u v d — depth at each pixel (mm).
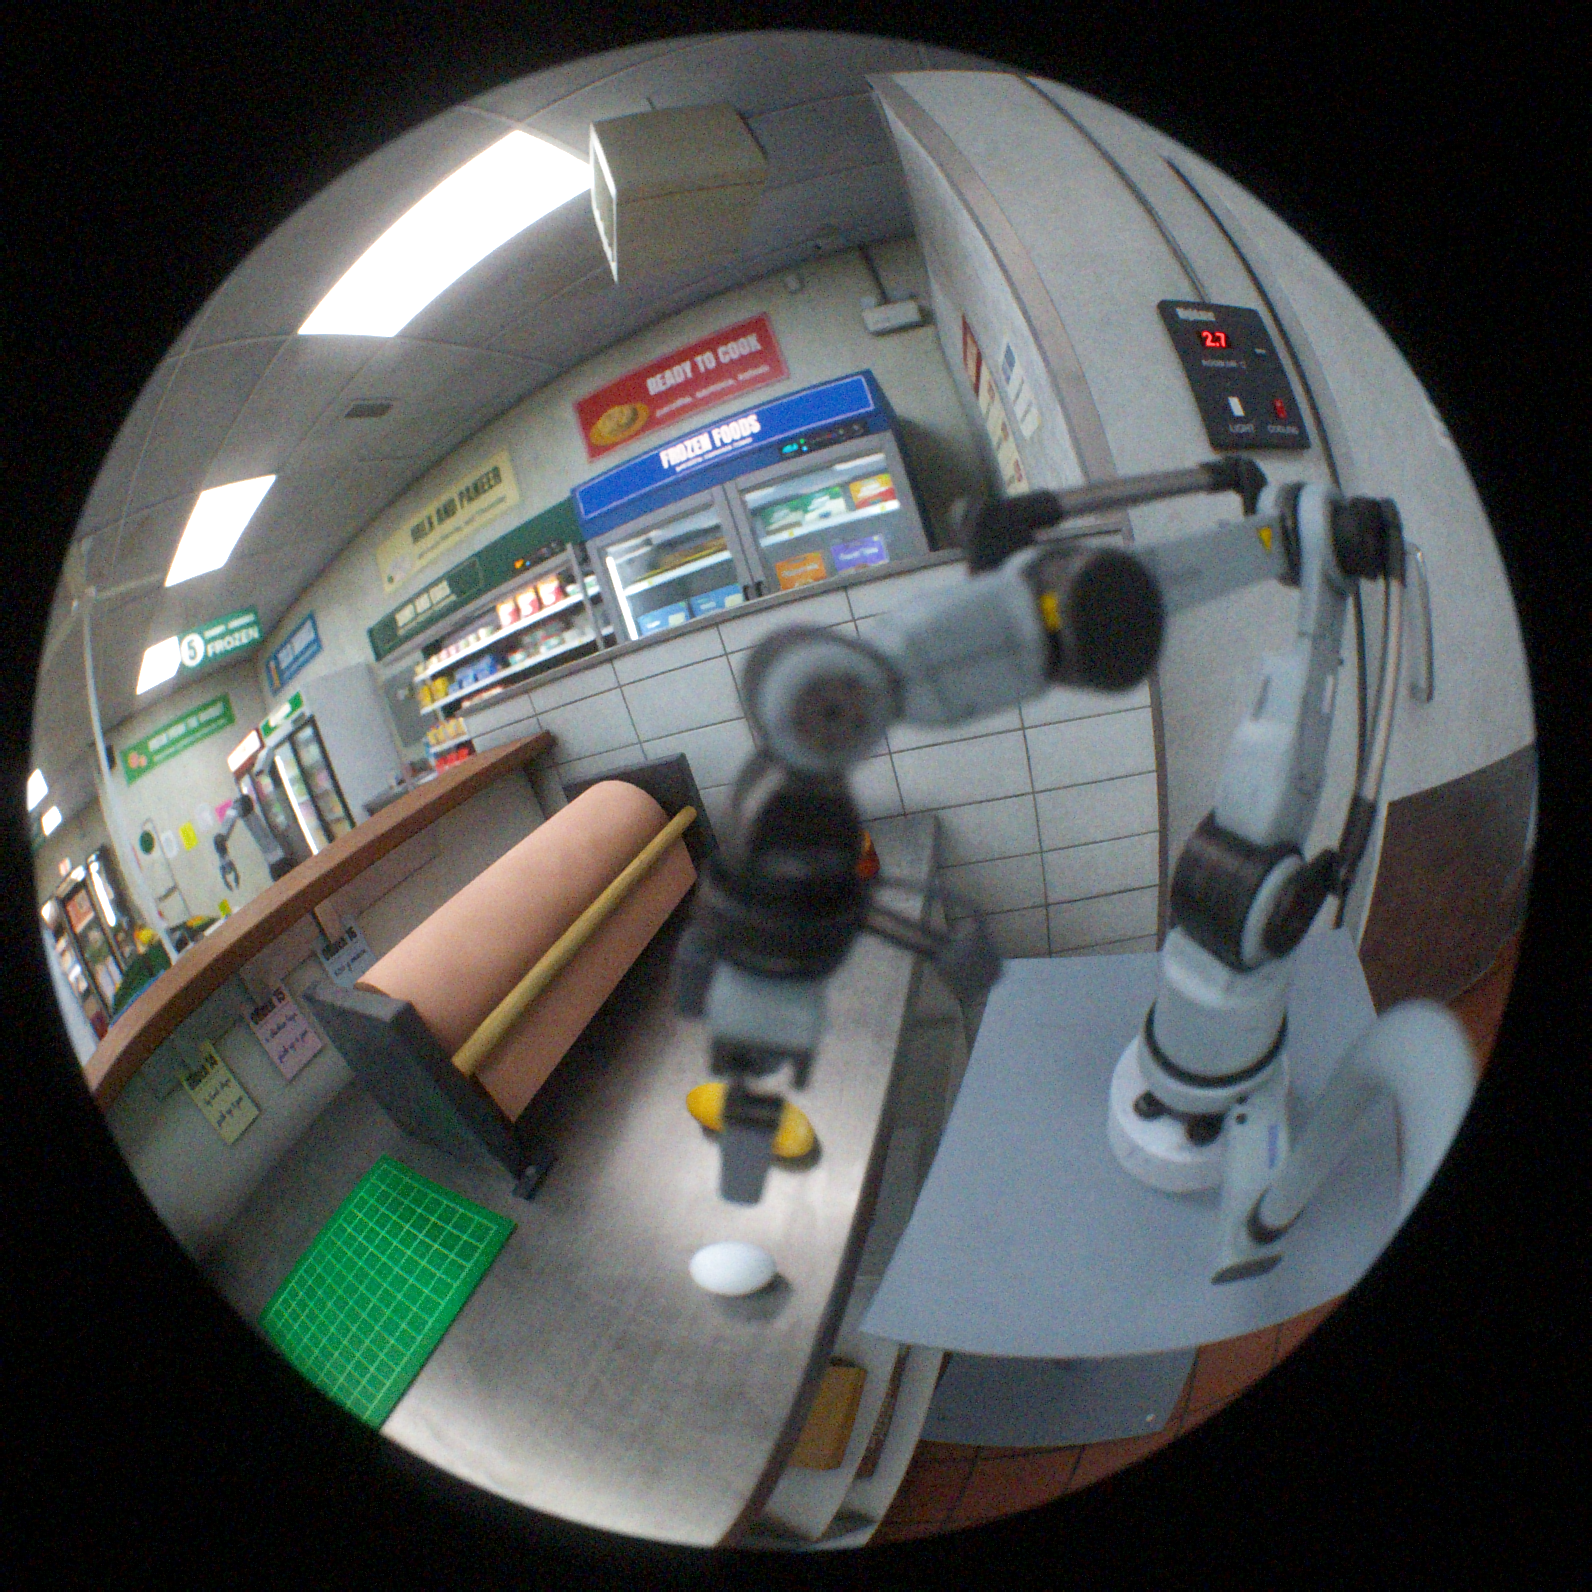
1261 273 370
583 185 1127
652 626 2588
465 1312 270
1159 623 168
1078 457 731
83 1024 1745
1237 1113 226
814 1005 176
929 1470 420
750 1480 136
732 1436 175
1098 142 347
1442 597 431
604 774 863
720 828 1020
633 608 2615
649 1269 318
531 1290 300
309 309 975
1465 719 473
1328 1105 109
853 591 803
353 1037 406
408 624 2987
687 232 1109
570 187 1110
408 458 2978
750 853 177
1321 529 173
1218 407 563
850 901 198
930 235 1042
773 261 2204
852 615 817
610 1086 527
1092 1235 266
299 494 2445
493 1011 464
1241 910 216
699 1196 381
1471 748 479
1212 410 570
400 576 3782
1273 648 710
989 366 1224
